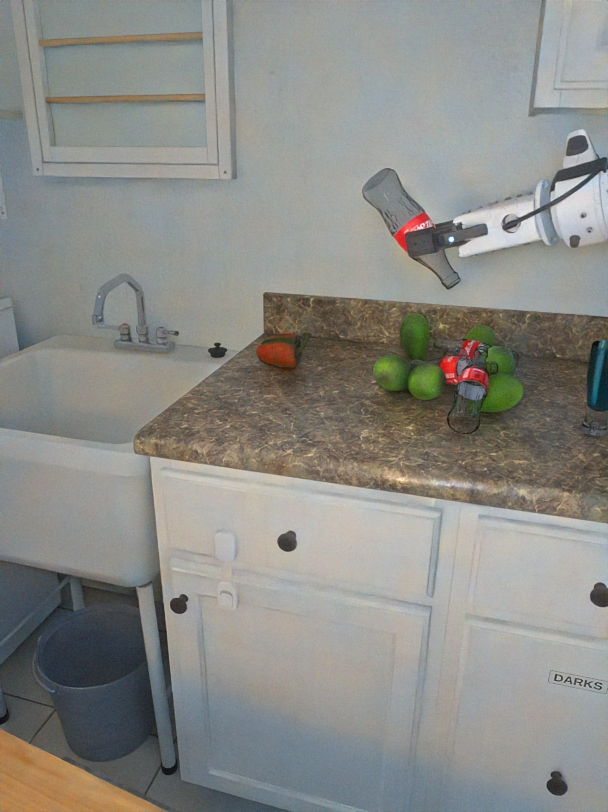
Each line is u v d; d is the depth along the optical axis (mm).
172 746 1435
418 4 1229
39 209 1625
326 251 1456
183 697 1204
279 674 1121
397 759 1106
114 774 1451
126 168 1482
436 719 1075
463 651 989
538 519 891
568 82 936
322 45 1303
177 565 1091
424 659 1017
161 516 1082
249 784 1242
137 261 1600
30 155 1577
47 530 1239
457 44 1235
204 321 1608
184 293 1595
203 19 1318
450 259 1386
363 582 989
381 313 1453
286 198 1438
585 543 863
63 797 579
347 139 1356
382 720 1092
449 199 1342
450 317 1413
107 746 1455
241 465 968
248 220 1481
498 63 1227
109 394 1614
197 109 1415
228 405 1124
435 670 1038
